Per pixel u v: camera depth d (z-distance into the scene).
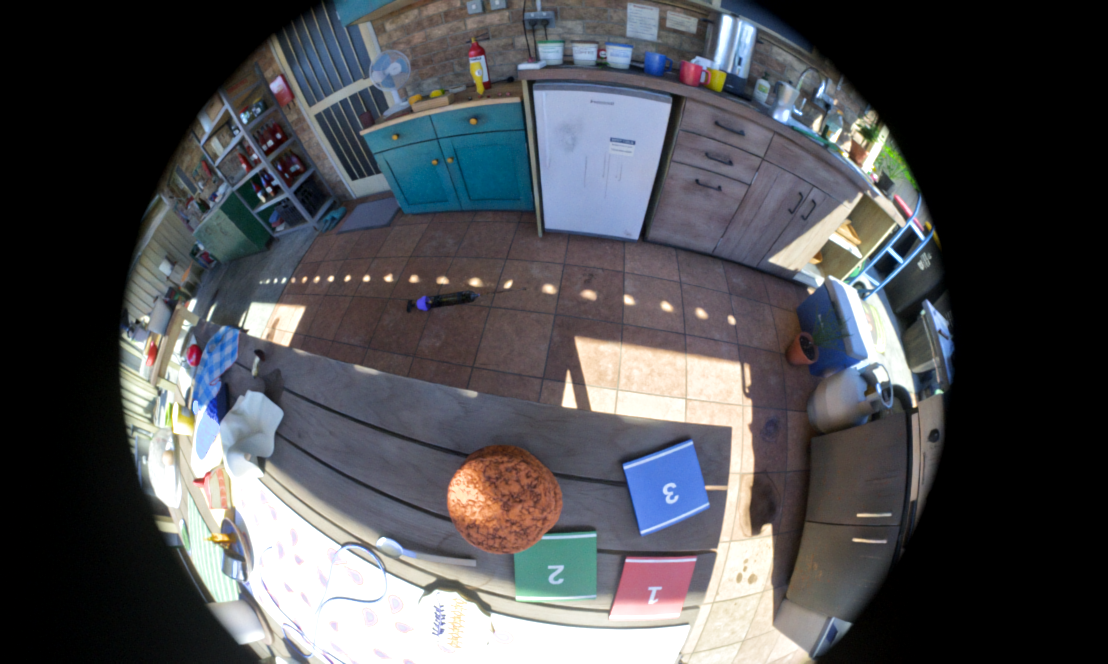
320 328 1.310
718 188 0.834
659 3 0.359
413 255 1.440
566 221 1.263
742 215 0.904
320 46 0.468
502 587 0.228
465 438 0.301
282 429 0.317
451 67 0.866
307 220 1.624
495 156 1.094
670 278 1.240
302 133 1.101
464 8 0.501
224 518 0.214
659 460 0.268
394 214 1.638
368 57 0.692
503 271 1.323
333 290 1.419
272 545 0.229
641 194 1.006
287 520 0.251
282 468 0.290
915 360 0.683
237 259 2.027
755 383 0.995
